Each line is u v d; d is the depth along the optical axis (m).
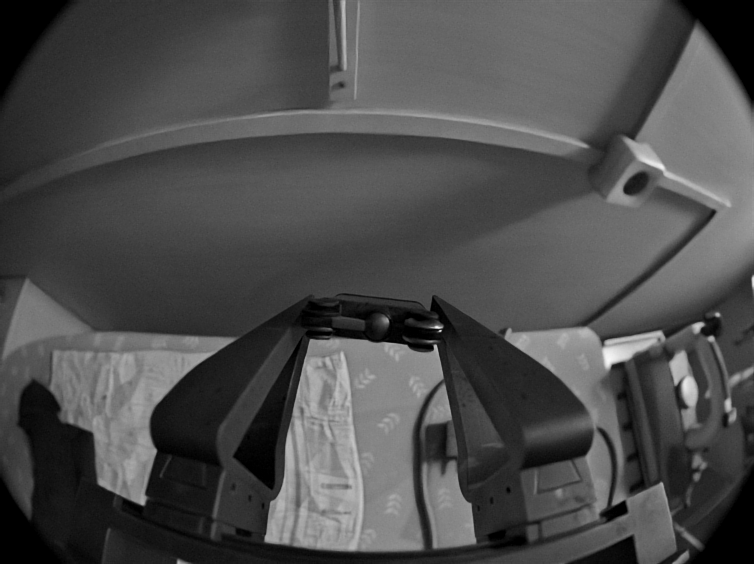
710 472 0.641
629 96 0.200
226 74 0.198
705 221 0.346
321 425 0.310
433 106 0.243
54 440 0.231
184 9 0.137
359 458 0.297
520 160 0.294
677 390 0.277
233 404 0.061
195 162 0.274
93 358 0.310
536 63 0.195
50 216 0.286
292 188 0.323
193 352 0.338
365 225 0.385
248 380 0.070
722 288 0.643
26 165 0.198
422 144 0.281
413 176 0.317
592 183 0.314
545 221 0.382
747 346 0.605
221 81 0.203
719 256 0.456
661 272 0.519
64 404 0.269
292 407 0.102
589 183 0.315
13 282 0.387
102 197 0.286
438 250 0.438
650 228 0.384
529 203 0.352
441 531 0.259
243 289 0.511
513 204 0.355
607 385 0.346
